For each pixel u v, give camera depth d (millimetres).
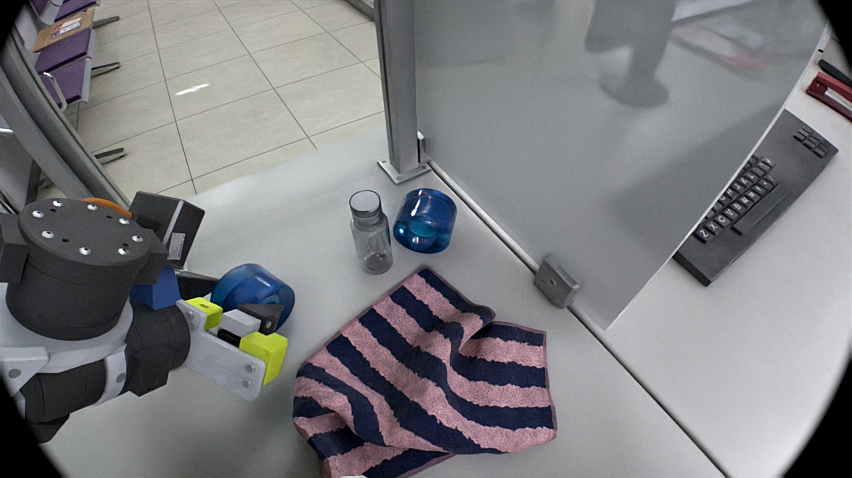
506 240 423
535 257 374
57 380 157
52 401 153
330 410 279
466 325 315
